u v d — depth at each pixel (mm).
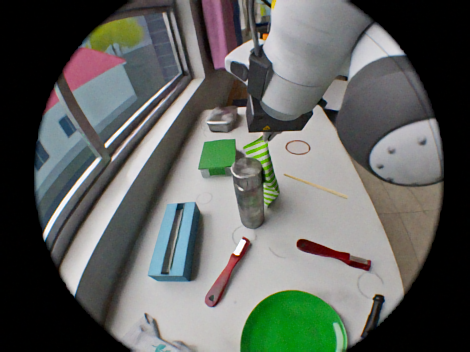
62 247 354
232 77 2316
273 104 209
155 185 626
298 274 382
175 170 683
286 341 292
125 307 361
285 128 283
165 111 847
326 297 341
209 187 600
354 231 433
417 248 987
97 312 337
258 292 366
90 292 334
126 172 545
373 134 94
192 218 462
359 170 1542
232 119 813
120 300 372
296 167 619
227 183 603
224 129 821
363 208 475
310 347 277
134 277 411
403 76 72
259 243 445
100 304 354
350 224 448
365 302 318
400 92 75
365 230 430
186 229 440
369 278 350
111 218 424
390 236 1090
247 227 473
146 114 761
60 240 352
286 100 195
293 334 299
